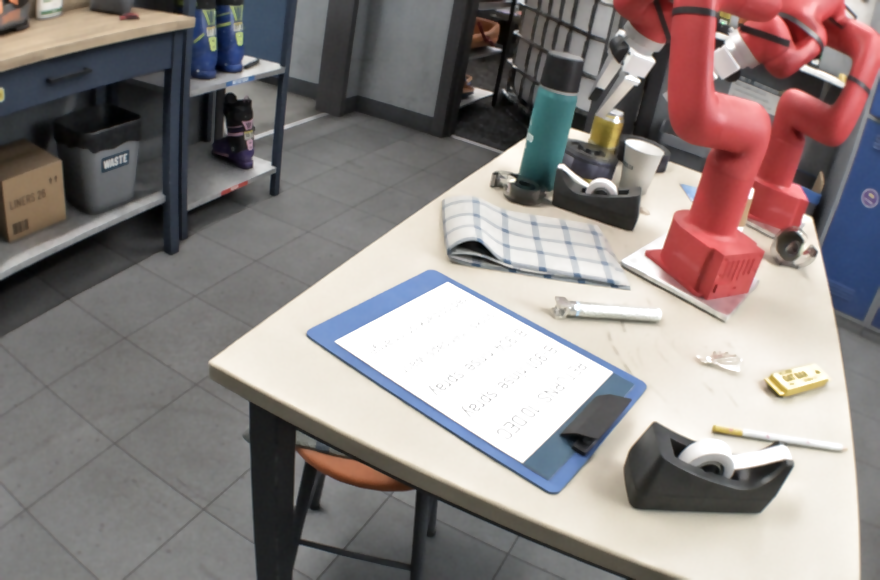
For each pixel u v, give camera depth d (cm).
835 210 240.3
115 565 115.1
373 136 352.2
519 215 106.9
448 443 61.2
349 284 82.0
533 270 91.6
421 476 58.0
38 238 172.6
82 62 153.4
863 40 101.5
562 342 78.1
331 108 372.5
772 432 69.1
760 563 52.0
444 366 70.5
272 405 63.1
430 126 368.9
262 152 310.1
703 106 80.0
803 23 100.7
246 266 221.0
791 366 82.1
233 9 216.5
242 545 127.8
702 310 91.4
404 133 364.4
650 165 123.4
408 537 138.1
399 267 87.5
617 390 71.4
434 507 132.8
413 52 354.9
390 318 76.4
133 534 123.1
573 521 54.9
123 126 183.5
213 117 281.2
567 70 107.2
